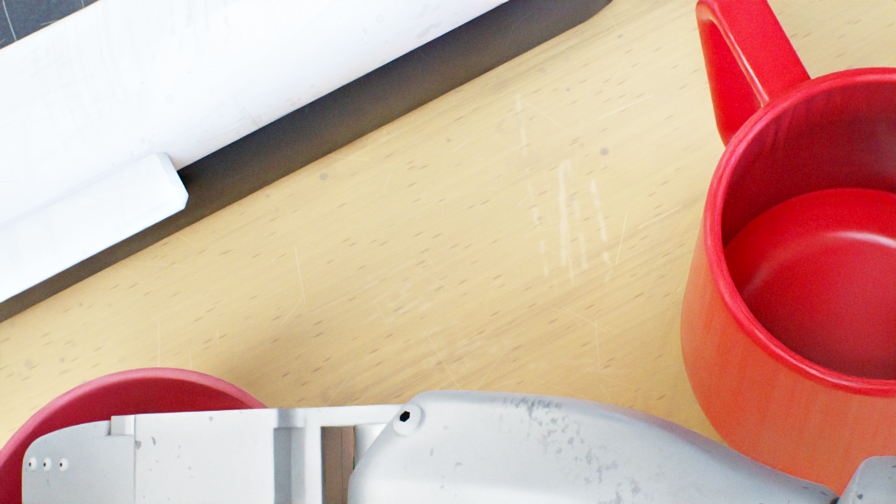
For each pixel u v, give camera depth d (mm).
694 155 595
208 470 387
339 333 587
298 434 384
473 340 582
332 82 554
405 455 360
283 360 586
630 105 602
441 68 581
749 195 537
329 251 596
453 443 358
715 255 478
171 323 593
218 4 537
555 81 607
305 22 536
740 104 556
